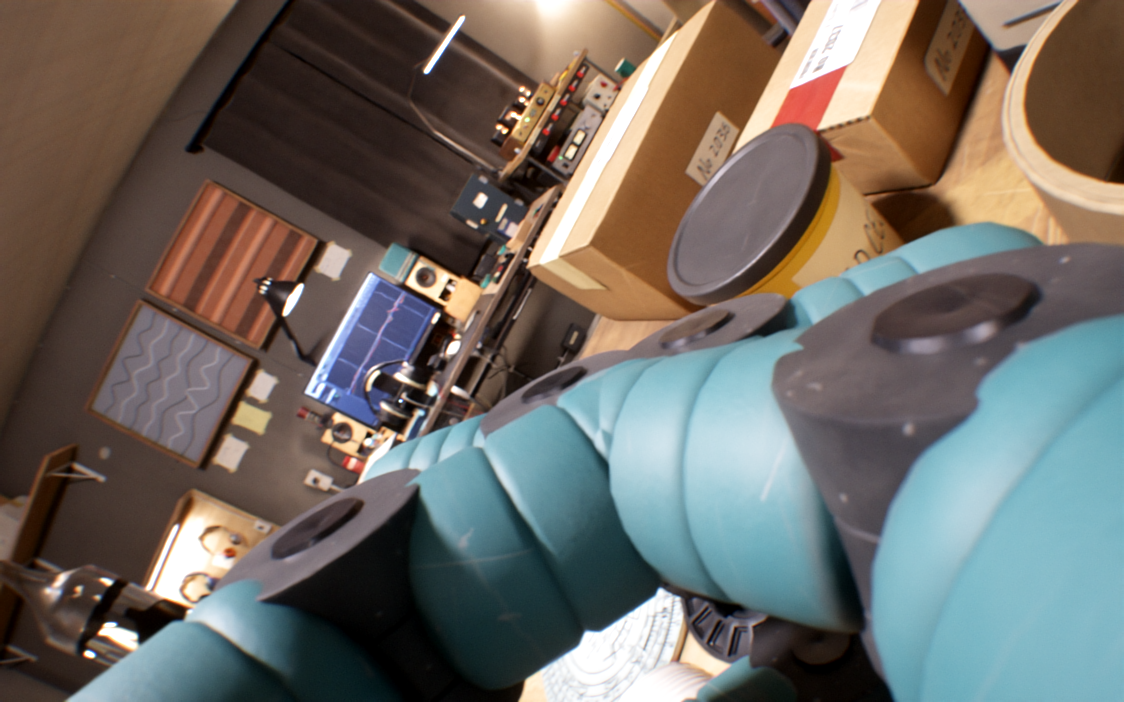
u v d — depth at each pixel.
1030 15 0.154
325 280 2.377
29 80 1.261
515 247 2.082
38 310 1.863
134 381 2.064
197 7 1.871
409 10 2.385
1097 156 0.114
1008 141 0.102
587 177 0.441
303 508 2.396
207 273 2.146
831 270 0.201
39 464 1.979
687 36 0.385
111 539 2.100
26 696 1.853
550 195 2.034
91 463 2.062
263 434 2.320
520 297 2.063
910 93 0.222
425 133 2.543
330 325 2.396
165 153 2.103
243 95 2.154
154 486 2.163
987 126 0.217
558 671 0.295
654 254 0.358
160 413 2.108
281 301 1.737
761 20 1.946
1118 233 0.078
